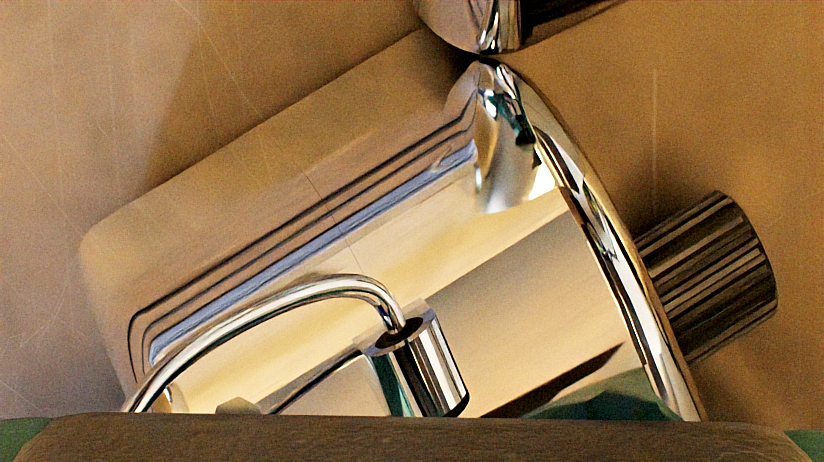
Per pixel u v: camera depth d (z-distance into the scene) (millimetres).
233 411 96
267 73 224
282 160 202
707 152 236
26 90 220
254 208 194
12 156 220
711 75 234
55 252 223
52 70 220
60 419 93
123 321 189
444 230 186
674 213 236
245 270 188
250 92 224
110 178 223
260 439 91
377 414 182
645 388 185
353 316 184
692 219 210
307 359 183
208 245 192
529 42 199
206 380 183
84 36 220
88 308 207
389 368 177
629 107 233
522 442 91
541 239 185
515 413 183
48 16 219
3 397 224
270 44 224
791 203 238
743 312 209
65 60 220
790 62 236
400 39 227
